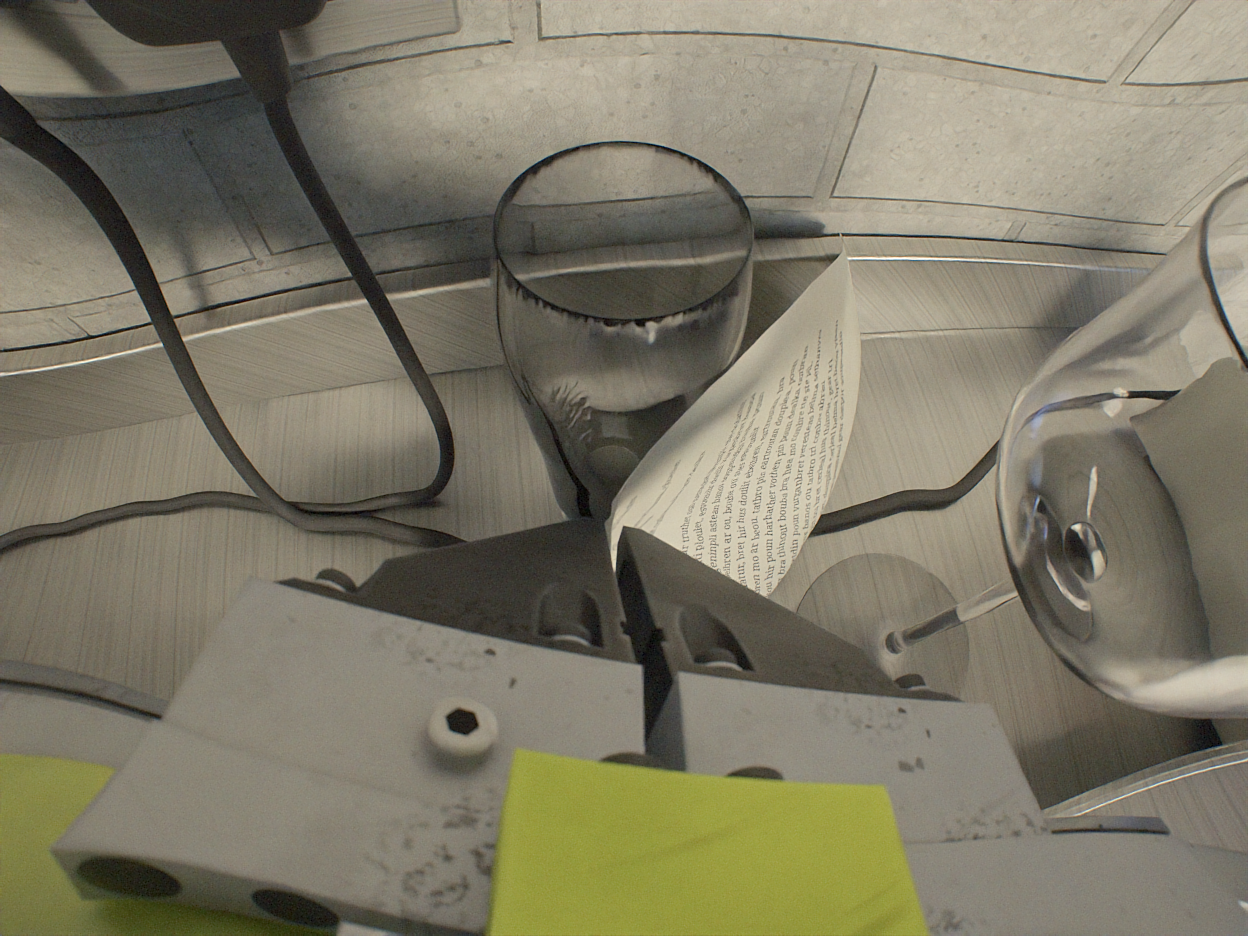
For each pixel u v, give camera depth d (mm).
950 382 305
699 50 175
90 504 252
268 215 201
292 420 277
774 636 86
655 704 71
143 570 241
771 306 281
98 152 156
